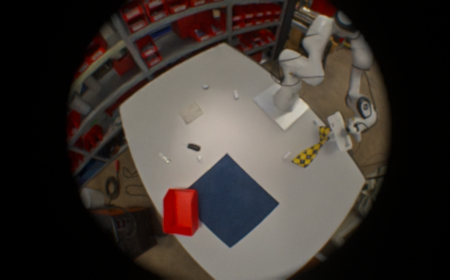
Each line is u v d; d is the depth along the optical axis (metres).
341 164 0.672
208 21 1.125
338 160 0.685
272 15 1.361
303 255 0.458
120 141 1.493
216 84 0.948
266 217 0.589
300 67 0.508
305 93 1.811
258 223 0.574
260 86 0.932
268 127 0.799
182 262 0.942
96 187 1.256
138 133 0.807
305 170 0.680
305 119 0.815
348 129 0.408
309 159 0.623
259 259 0.480
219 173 0.694
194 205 0.567
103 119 1.240
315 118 0.817
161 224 1.141
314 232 0.516
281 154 0.728
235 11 1.075
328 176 0.651
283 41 1.788
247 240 0.538
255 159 0.723
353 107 0.430
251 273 0.439
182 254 0.992
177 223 0.572
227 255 0.501
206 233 0.560
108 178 1.319
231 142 0.768
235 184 0.668
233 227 0.571
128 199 1.238
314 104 1.728
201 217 0.596
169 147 0.763
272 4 1.212
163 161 0.728
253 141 0.766
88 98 0.925
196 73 1.008
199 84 0.955
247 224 0.575
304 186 0.643
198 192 0.653
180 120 0.835
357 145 1.427
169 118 0.845
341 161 0.680
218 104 0.875
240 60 1.061
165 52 1.071
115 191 1.253
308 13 1.747
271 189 0.651
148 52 0.853
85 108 0.793
